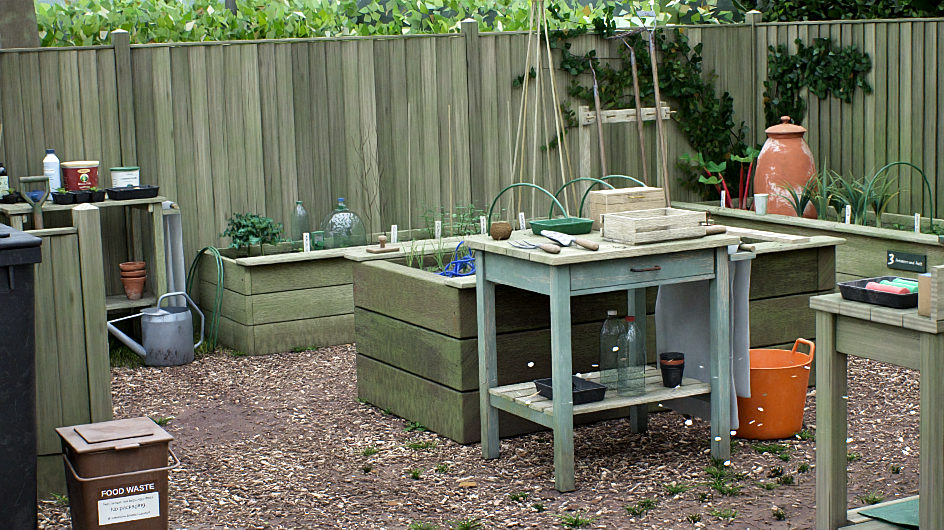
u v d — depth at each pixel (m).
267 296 7.915
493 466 5.827
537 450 6.004
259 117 8.627
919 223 8.092
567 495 5.427
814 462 5.736
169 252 8.481
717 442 5.743
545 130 9.112
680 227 5.720
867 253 8.246
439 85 9.126
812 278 6.816
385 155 9.013
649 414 6.519
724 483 5.443
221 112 8.529
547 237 5.570
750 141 10.198
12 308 4.472
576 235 5.818
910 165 8.557
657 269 5.494
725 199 9.665
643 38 9.737
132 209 8.208
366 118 8.934
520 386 5.867
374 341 6.709
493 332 5.838
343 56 8.829
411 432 6.306
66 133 8.159
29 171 8.091
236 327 8.019
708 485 5.495
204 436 6.378
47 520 5.318
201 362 7.861
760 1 10.422
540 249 5.486
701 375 5.990
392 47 8.961
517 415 6.197
